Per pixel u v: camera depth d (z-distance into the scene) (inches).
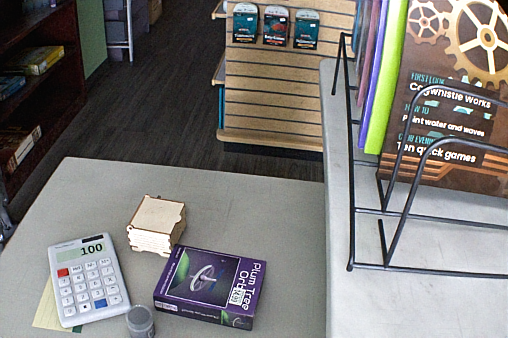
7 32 78.57
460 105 13.56
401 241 15.12
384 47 13.62
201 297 21.72
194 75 126.89
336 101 23.04
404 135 12.87
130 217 28.08
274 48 79.49
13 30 79.10
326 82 24.84
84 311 21.78
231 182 30.95
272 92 86.20
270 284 24.19
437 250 14.77
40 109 104.13
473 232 15.47
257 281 22.56
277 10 71.82
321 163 94.26
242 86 85.81
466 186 15.45
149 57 137.96
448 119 13.99
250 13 72.53
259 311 22.81
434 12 11.78
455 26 11.86
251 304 21.45
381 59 14.14
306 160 94.81
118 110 110.69
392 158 15.37
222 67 91.68
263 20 76.26
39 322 21.67
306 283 24.25
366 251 14.76
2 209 71.44
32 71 88.71
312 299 23.41
